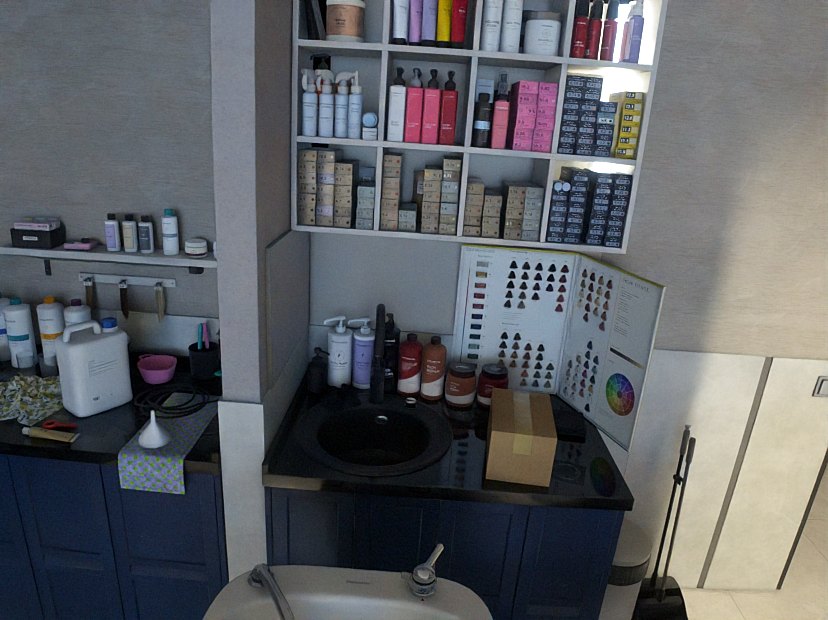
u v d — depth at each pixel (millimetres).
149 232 1888
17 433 1578
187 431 1654
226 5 1190
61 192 1928
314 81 1586
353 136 1602
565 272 1911
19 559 1686
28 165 1901
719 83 1758
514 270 1922
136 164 1892
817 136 1796
